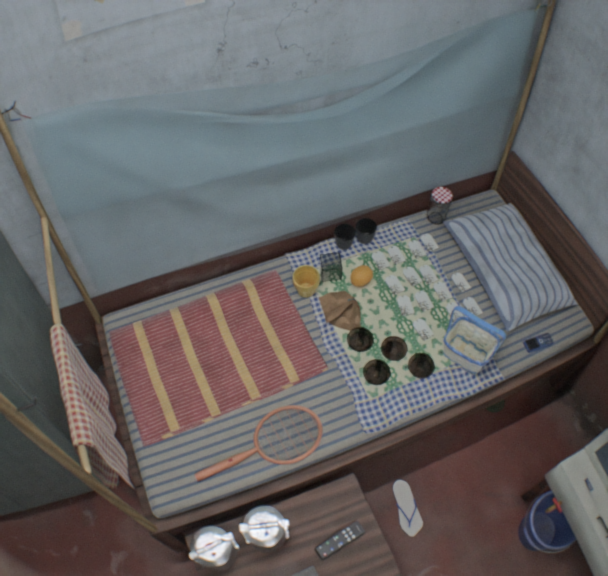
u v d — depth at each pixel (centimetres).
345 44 167.0
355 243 232.3
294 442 184.4
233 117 172.9
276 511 163.9
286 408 189.8
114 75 143.5
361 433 186.6
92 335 229.7
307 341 205.6
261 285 216.2
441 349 204.9
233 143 181.4
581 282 214.7
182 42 144.6
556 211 217.4
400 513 217.4
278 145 190.2
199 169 184.2
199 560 154.1
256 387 194.6
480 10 174.5
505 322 206.5
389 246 231.7
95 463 142.7
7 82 128.9
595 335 217.2
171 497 172.1
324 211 228.6
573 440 235.5
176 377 196.1
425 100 200.5
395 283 220.9
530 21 186.3
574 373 238.6
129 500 218.6
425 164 230.6
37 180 158.6
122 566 201.7
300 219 226.5
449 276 223.9
